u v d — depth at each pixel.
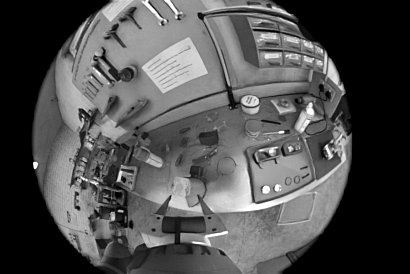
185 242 0.054
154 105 0.601
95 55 0.148
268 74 0.341
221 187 0.351
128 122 0.759
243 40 0.198
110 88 0.393
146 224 0.083
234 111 0.523
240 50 0.276
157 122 0.766
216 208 0.310
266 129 0.372
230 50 0.291
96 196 0.975
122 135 1.042
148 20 0.125
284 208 0.510
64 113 0.455
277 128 0.340
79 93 0.359
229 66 0.348
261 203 0.219
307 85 0.216
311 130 0.204
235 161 0.382
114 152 1.265
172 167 0.523
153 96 0.534
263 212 0.652
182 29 0.198
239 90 0.466
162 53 0.302
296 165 0.213
